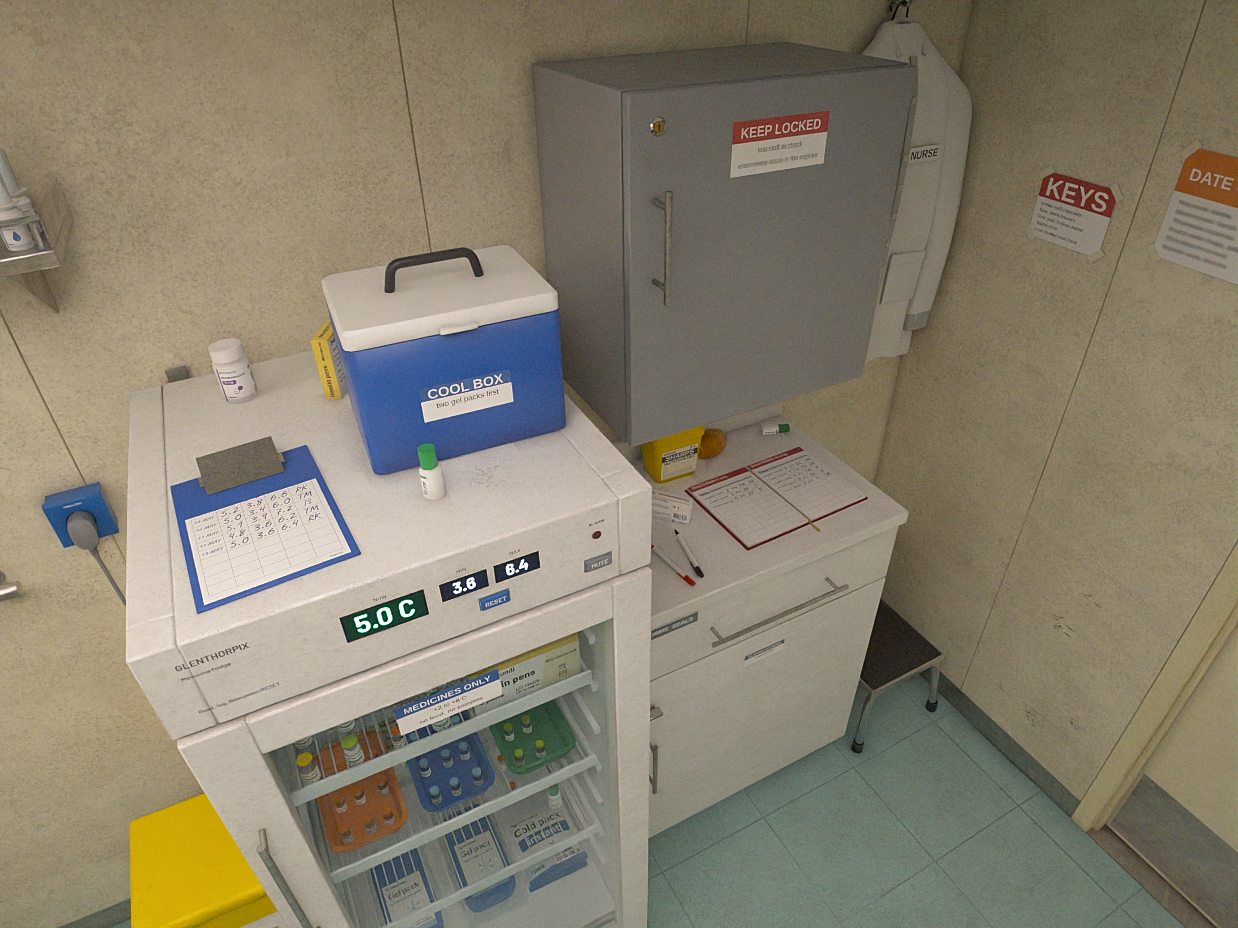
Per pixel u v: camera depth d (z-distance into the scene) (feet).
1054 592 5.751
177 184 3.423
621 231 3.516
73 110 3.101
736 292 3.933
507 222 4.266
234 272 3.731
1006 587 6.167
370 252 3.996
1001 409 5.730
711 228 3.658
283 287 3.878
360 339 2.688
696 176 3.474
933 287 5.796
